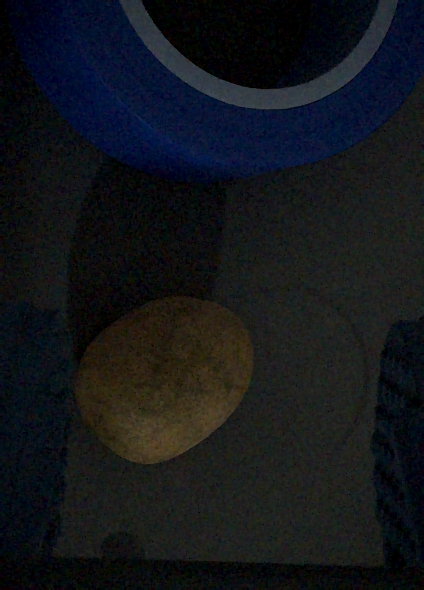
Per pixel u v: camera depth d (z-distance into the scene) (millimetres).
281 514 382
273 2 381
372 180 395
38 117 352
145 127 319
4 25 348
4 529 111
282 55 382
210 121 323
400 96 346
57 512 154
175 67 320
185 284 369
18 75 350
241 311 377
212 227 373
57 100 347
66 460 156
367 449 394
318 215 387
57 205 354
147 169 359
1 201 348
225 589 57
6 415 126
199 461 371
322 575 58
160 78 318
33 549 111
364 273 393
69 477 355
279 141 331
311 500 386
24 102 350
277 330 381
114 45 313
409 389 138
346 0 363
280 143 331
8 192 348
